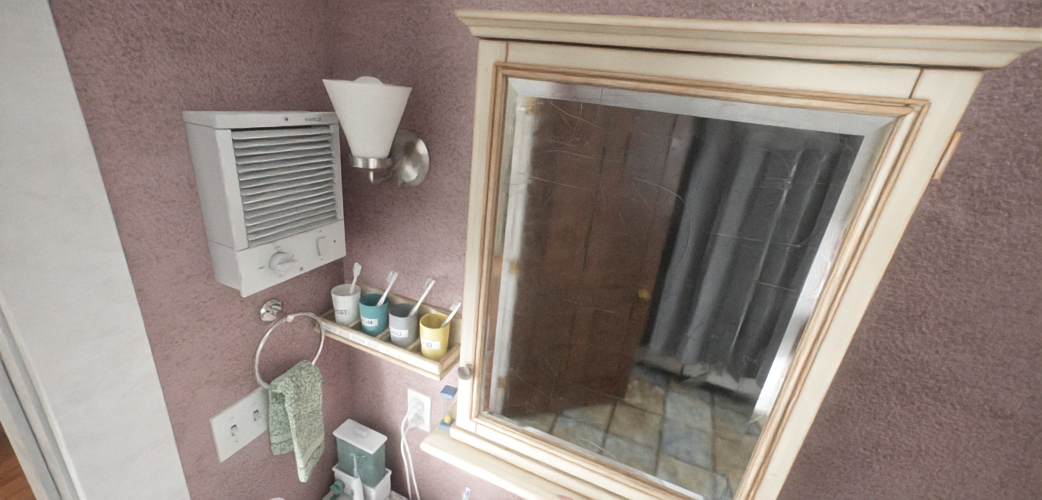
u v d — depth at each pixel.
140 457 0.666
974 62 0.395
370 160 0.710
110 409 0.612
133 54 0.556
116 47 0.540
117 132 0.559
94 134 0.540
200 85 0.634
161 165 0.612
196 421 0.756
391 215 0.900
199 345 0.727
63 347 0.547
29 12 0.457
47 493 0.619
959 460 0.613
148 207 0.610
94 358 0.580
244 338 0.804
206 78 0.639
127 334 0.607
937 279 0.556
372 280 0.984
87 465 0.605
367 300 0.950
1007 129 0.489
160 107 0.595
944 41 0.389
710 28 0.453
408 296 0.953
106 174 0.559
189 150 0.641
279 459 0.963
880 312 0.593
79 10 0.504
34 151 0.483
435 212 0.851
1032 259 0.515
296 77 0.776
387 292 0.893
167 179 0.623
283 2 0.721
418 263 0.911
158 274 0.642
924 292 0.566
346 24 0.798
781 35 0.433
